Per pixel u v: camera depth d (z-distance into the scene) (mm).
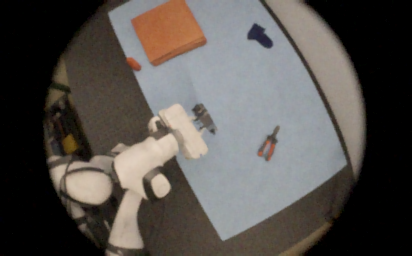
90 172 348
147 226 691
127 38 723
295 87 712
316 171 696
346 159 702
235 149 701
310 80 714
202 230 690
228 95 711
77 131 1351
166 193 387
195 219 692
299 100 710
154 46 670
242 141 703
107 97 715
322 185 697
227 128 705
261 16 727
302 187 694
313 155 699
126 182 323
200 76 714
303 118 707
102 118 711
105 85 717
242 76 714
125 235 351
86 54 725
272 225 690
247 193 693
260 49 720
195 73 715
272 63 717
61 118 1356
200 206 695
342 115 657
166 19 675
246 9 729
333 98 669
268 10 733
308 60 706
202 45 715
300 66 717
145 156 350
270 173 697
